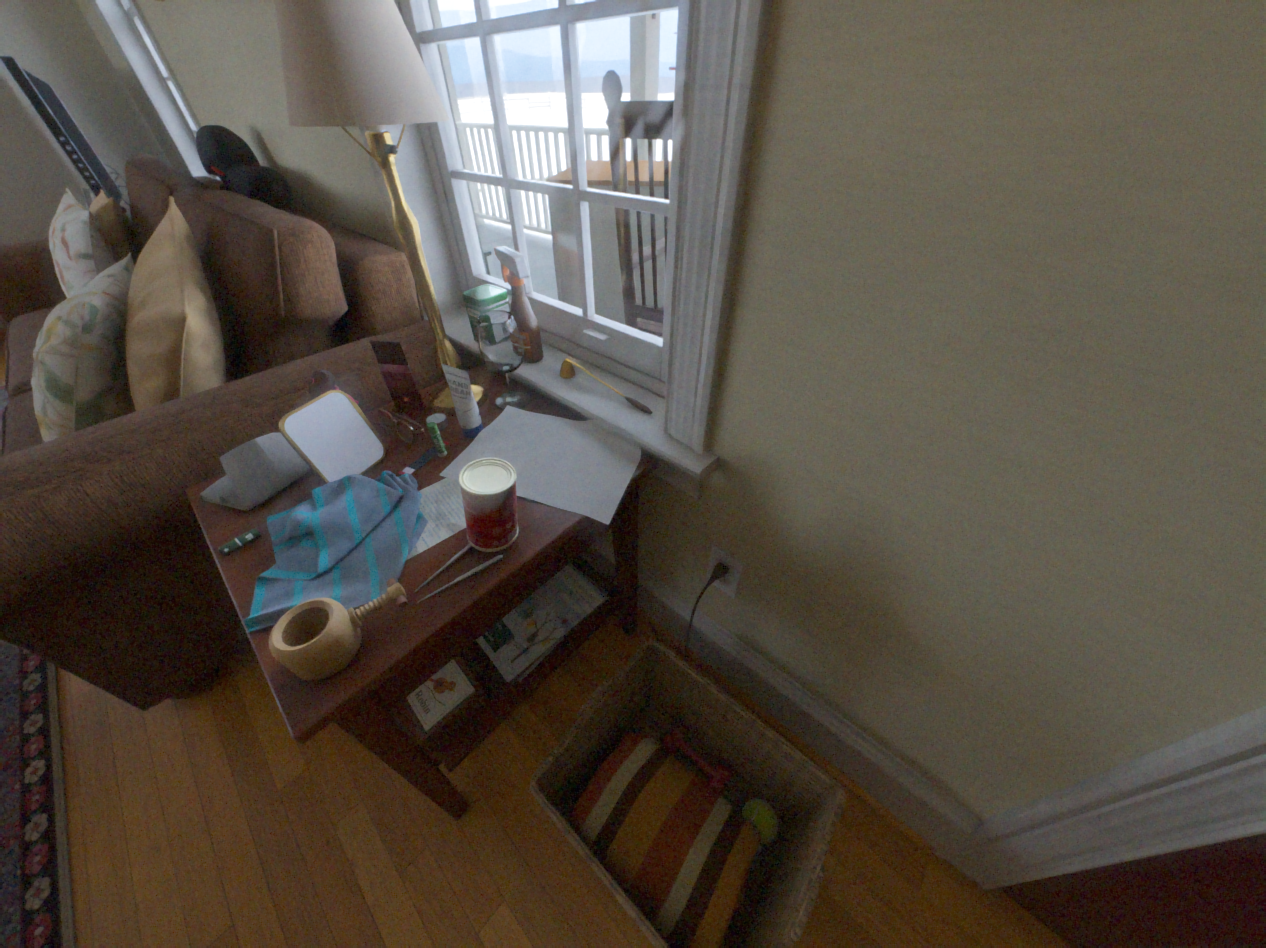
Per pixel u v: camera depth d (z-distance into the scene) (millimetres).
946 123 349
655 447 733
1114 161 302
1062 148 315
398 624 536
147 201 1425
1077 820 569
